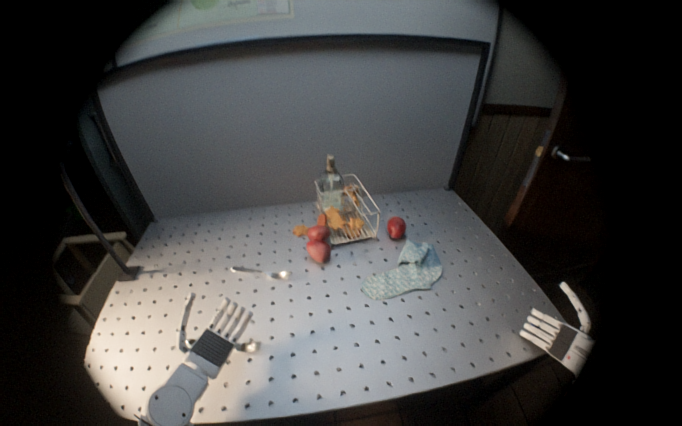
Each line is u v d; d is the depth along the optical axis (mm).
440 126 910
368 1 692
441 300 666
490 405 1061
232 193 964
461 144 955
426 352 559
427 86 806
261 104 772
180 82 684
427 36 686
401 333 599
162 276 749
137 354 553
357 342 585
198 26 664
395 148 945
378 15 722
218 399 487
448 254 796
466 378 508
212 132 802
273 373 533
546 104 1002
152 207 942
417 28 759
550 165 806
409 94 818
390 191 1074
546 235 1067
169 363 542
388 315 637
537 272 1272
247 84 726
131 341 579
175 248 846
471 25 760
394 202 1028
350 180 1008
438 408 1078
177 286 719
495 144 1116
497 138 1096
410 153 968
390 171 1009
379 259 787
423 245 823
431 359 546
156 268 775
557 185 872
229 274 754
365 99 810
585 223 1053
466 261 778
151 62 614
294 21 705
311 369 539
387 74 766
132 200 1169
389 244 838
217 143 829
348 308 665
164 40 666
